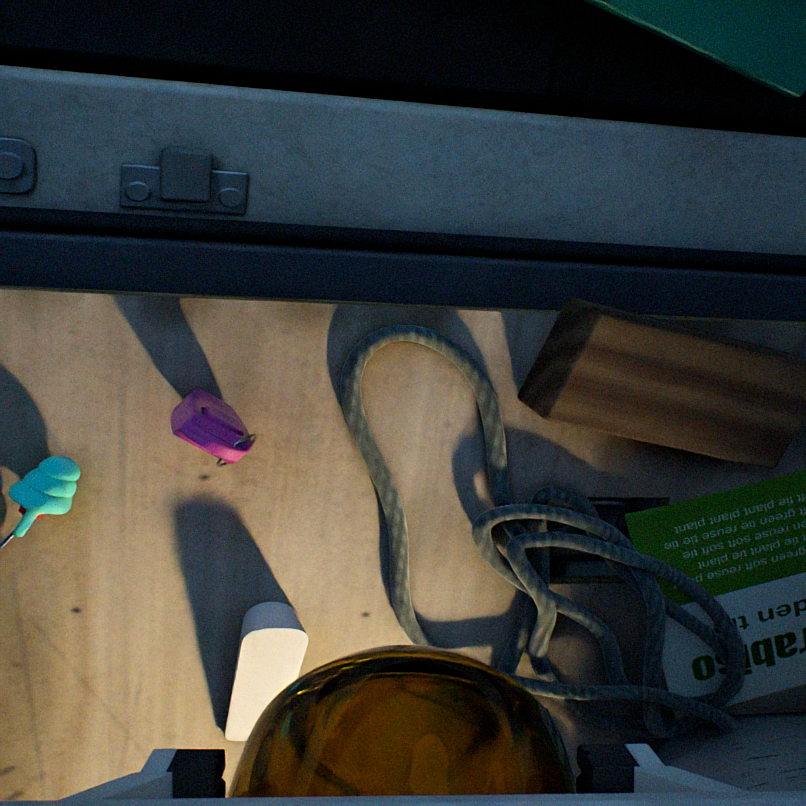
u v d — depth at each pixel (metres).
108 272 0.540
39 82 0.522
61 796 0.651
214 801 0.189
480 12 0.574
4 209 0.525
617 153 0.597
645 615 0.686
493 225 0.599
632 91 0.608
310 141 0.560
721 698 0.702
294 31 0.559
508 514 0.609
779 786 0.691
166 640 0.621
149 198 0.552
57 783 0.646
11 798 0.644
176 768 0.225
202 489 0.586
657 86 0.610
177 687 0.635
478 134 0.577
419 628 0.644
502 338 0.586
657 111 0.627
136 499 0.580
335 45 0.566
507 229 0.602
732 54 0.550
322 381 0.575
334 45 0.565
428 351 0.580
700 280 0.610
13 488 0.544
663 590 0.680
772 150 0.615
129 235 0.548
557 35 0.588
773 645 0.719
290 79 0.579
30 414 0.549
